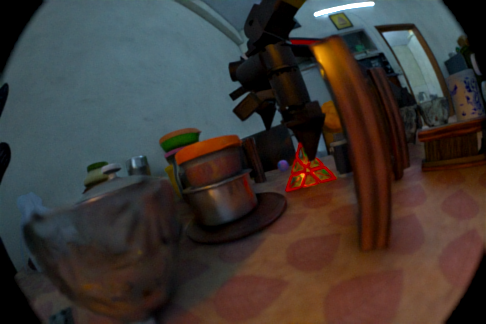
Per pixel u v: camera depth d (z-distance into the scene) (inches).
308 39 11.51
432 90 57.91
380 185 2.07
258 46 7.91
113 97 15.92
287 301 2.07
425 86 67.37
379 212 2.11
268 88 14.40
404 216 2.40
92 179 8.53
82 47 8.85
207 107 36.62
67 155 9.26
